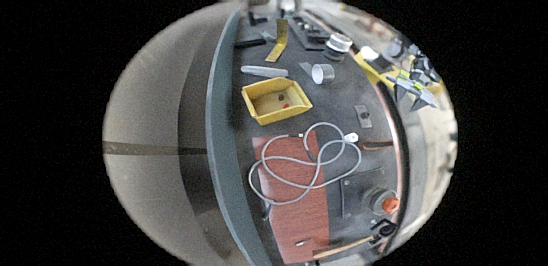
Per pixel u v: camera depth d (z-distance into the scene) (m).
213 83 0.208
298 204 0.278
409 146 1.096
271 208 0.268
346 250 0.240
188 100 0.308
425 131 1.235
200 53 0.338
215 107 0.215
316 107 0.320
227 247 0.259
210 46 0.409
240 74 0.340
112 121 0.071
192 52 0.283
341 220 0.268
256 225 0.268
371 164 0.295
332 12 1.987
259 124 0.312
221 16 0.415
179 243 0.114
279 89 0.311
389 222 0.224
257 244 0.219
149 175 0.143
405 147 1.163
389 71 0.367
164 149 0.201
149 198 0.120
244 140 0.306
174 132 0.243
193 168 0.293
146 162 0.144
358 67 0.351
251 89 0.266
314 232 0.261
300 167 0.294
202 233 0.205
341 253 0.237
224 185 0.192
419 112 1.290
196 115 0.351
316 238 0.256
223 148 0.226
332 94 0.328
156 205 0.128
